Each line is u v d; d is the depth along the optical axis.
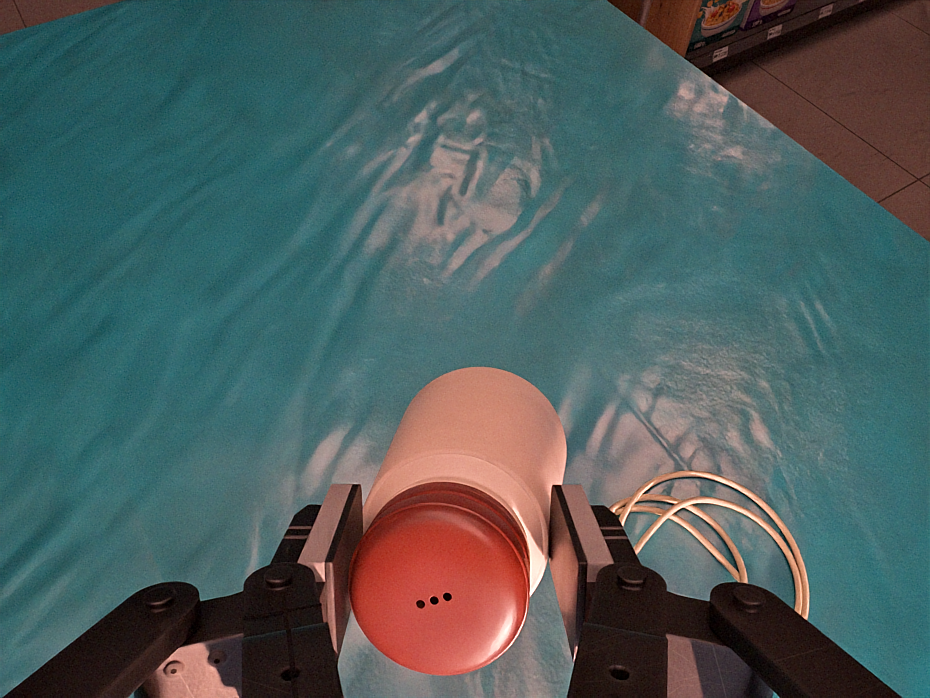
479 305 0.518
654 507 0.427
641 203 0.583
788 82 1.893
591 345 0.499
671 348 0.499
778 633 0.101
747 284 0.535
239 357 0.488
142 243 0.547
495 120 0.643
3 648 0.377
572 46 0.714
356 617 0.137
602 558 0.123
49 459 0.441
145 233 0.554
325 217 0.567
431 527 0.131
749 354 0.497
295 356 0.489
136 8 0.740
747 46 1.783
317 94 0.660
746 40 1.768
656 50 0.712
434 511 0.132
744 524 0.425
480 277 0.534
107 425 0.455
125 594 0.394
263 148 0.614
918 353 0.501
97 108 0.643
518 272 0.537
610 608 0.107
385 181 0.593
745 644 0.101
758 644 0.099
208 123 0.633
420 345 0.496
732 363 0.493
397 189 0.588
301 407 0.466
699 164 0.613
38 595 0.393
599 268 0.541
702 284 0.534
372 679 0.372
